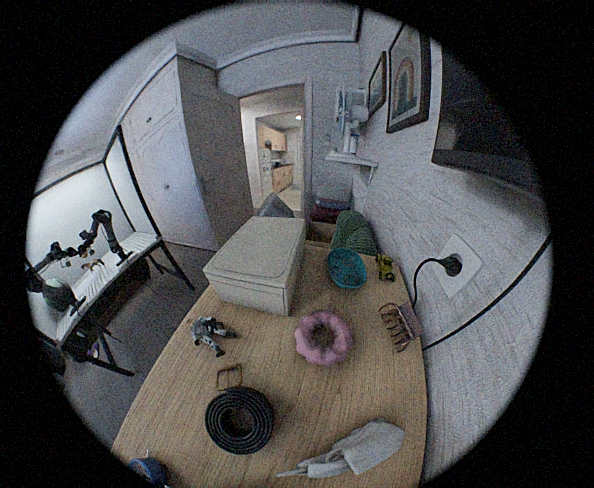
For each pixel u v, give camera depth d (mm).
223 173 1228
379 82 277
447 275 144
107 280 491
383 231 471
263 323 215
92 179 446
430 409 76
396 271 290
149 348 788
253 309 236
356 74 551
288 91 1357
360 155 913
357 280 272
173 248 2072
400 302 225
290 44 405
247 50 453
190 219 1630
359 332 193
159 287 1373
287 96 1469
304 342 166
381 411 96
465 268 108
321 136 1114
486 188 65
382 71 203
